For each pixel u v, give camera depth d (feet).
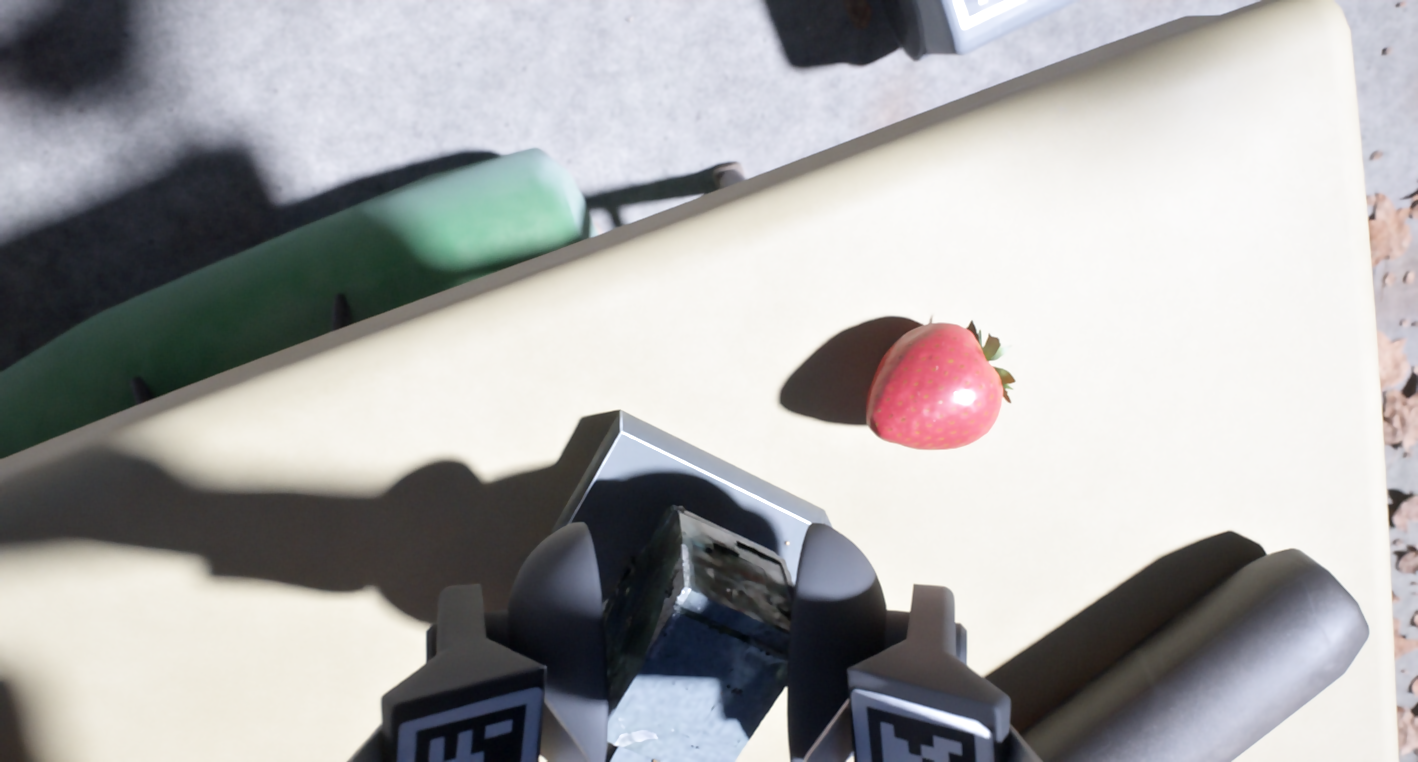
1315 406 0.673
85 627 0.634
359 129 2.750
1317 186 0.614
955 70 2.866
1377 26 2.946
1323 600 0.633
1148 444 0.670
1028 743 0.684
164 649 0.646
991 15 2.318
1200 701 0.639
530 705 0.392
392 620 0.657
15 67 2.590
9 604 0.623
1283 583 0.646
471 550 0.644
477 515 0.635
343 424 0.603
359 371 0.597
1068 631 0.720
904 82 2.862
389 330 0.609
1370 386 0.676
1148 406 0.659
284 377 0.603
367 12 2.644
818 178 0.595
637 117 2.817
